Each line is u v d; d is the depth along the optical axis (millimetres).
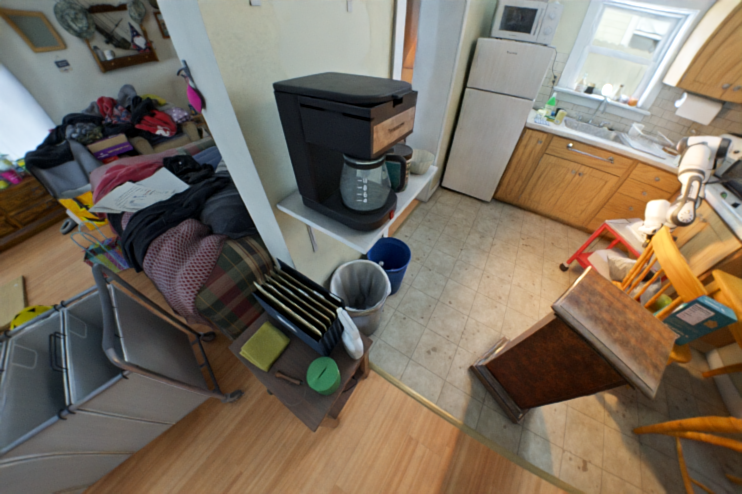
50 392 590
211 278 809
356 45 664
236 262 877
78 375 566
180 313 828
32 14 1526
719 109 1197
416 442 981
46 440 469
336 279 1147
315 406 642
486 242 1959
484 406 1086
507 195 2262
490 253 1865
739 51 984
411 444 975
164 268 785
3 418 454
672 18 1247
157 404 723
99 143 1885
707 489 666
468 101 1868
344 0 553
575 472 853
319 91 369
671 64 1335
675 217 845
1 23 1448
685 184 829
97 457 620
